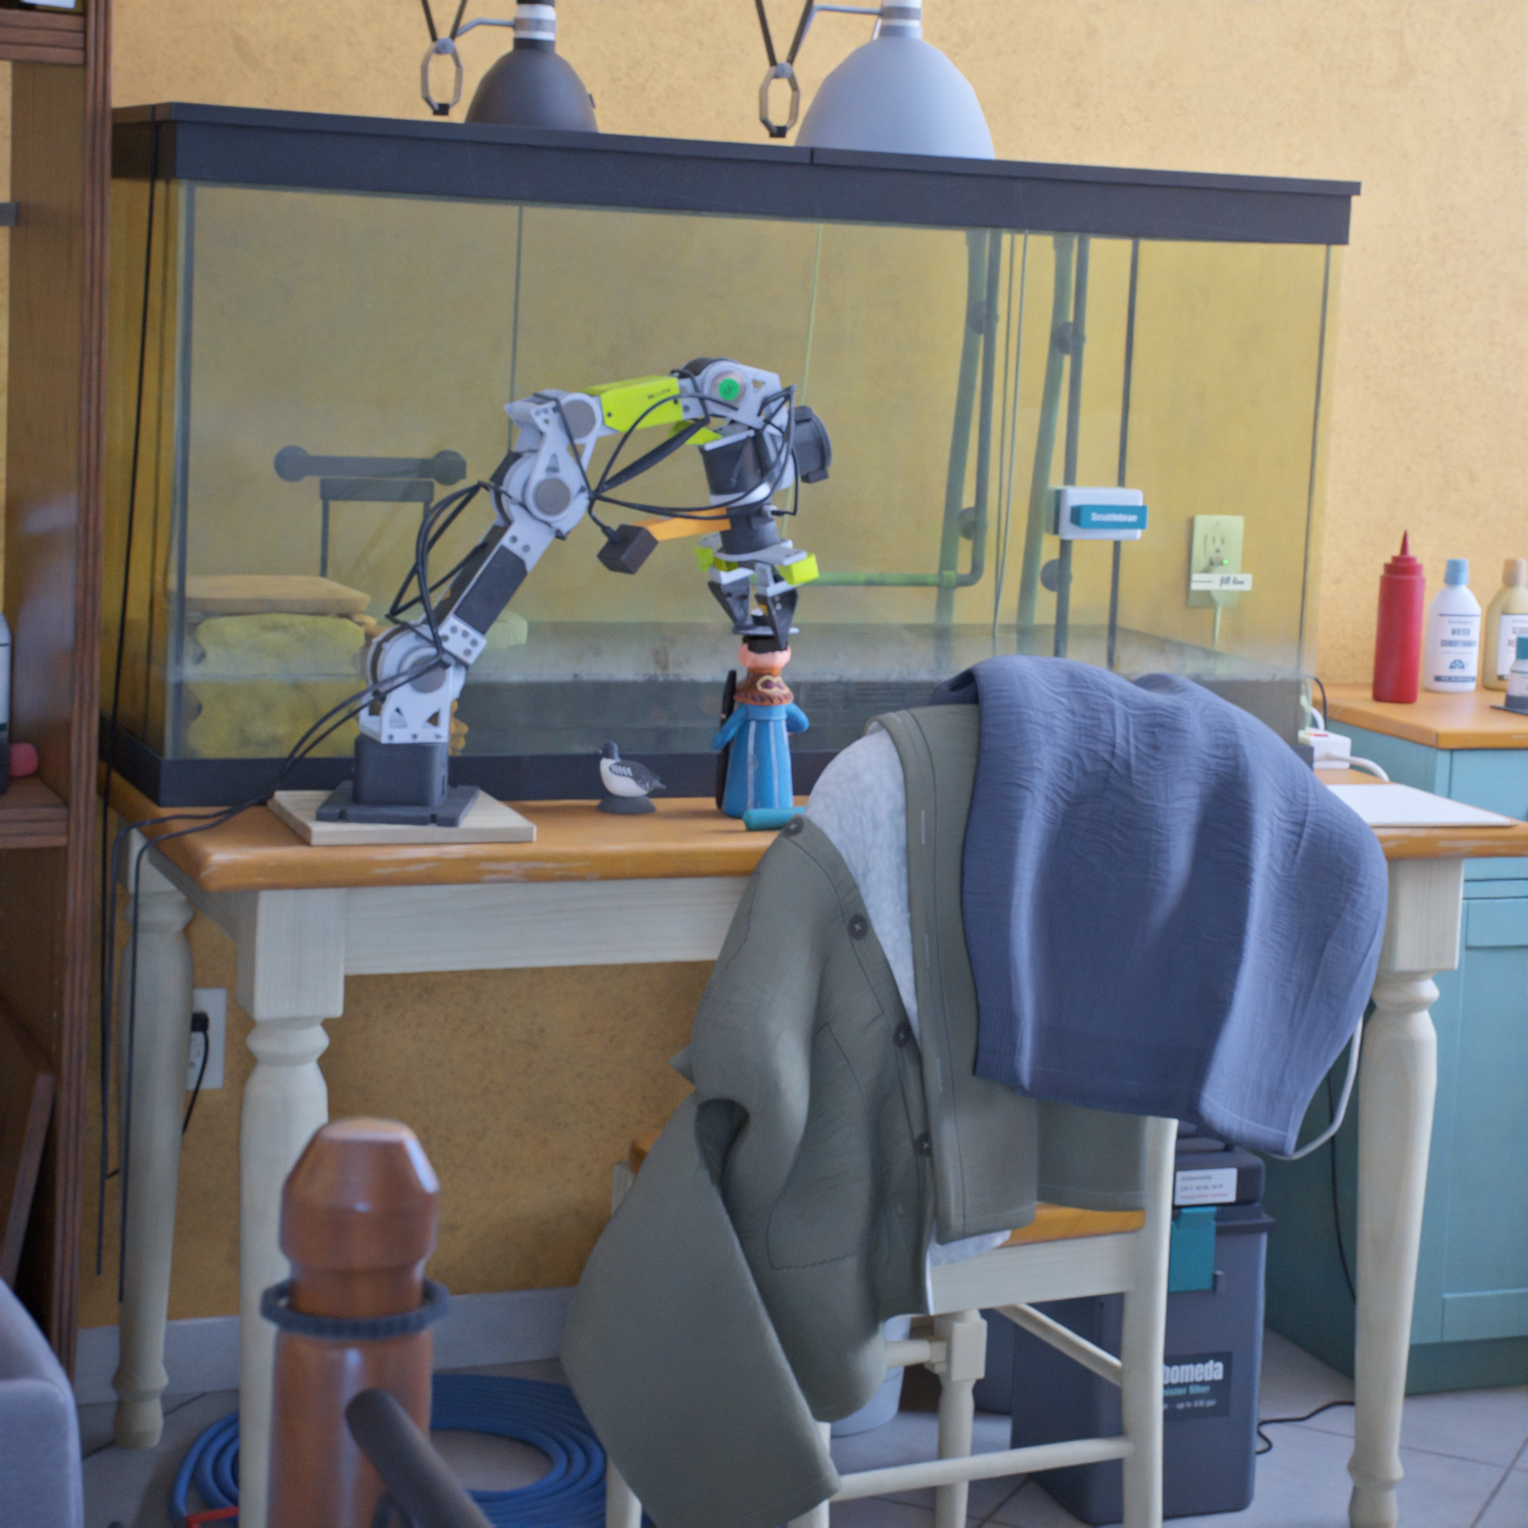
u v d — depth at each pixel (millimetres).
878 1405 3748
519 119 3379
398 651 3025
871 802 2803
